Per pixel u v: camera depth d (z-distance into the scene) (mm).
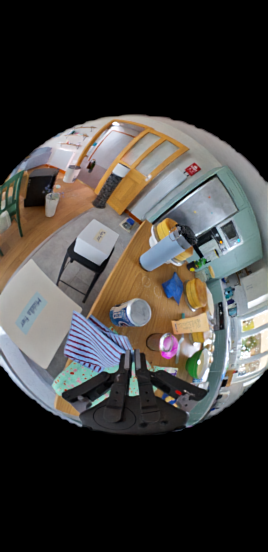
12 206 402
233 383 612
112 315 294
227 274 1859
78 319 248
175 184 1444
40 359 188
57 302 322
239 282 1876
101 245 564
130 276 431
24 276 260
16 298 215
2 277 526
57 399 86
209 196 1005
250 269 1805
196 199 1131
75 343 226
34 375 295
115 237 650
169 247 360
